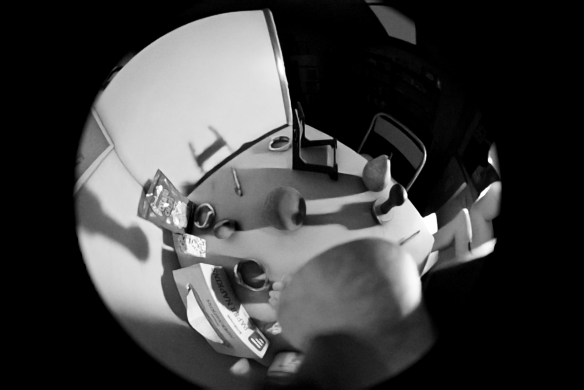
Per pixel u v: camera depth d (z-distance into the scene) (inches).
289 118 17.18
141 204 6.18
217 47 3.06
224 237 8.37
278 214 7.25
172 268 6.87
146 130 4.37
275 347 3.30
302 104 52.60
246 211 10.53
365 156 26.61
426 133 42.57
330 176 10.84
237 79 8.59
